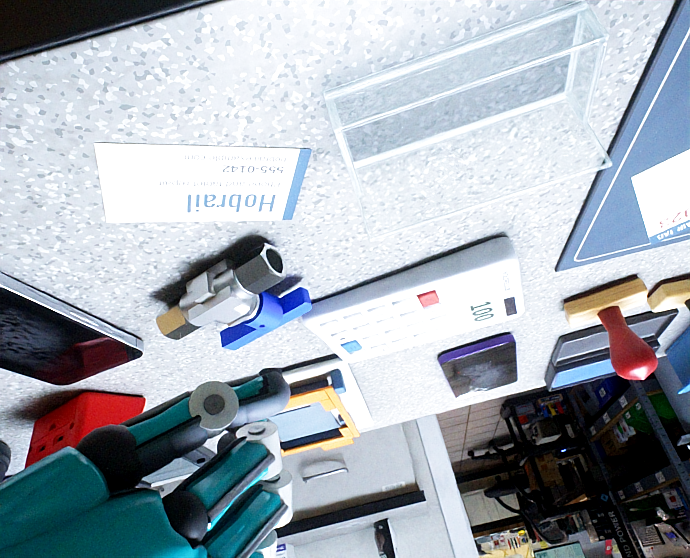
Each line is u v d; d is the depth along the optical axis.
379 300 0.360
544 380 0.659
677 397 2.400
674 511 3.404
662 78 0.254
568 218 0.350
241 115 0.225
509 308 0.403
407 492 1.651
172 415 0.121
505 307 0.401
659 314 0.527
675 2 0.223
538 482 4.178
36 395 0.410
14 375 0.376
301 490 1.704
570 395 4.398
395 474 1.679
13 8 0.194
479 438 5.594
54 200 0.244
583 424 4.285
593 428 4.031
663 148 0.301
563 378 0.624
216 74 0.206
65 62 0.190
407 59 0.218
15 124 0.207
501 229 0.344
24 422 0.448
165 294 0.328
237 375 0.457
